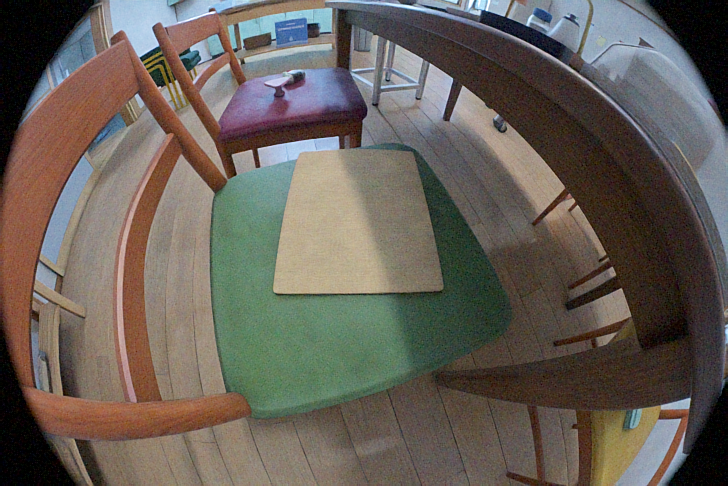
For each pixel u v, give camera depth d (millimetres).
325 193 345
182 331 636
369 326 264
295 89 537
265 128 477
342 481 471
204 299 704
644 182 62
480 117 1479
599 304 812
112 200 883
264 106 487
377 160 391
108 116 97
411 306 279
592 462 166
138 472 258
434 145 1200
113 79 79
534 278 853
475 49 150
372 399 616
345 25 669
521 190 1108
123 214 839
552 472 433
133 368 100
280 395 221
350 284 281
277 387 224
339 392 233
